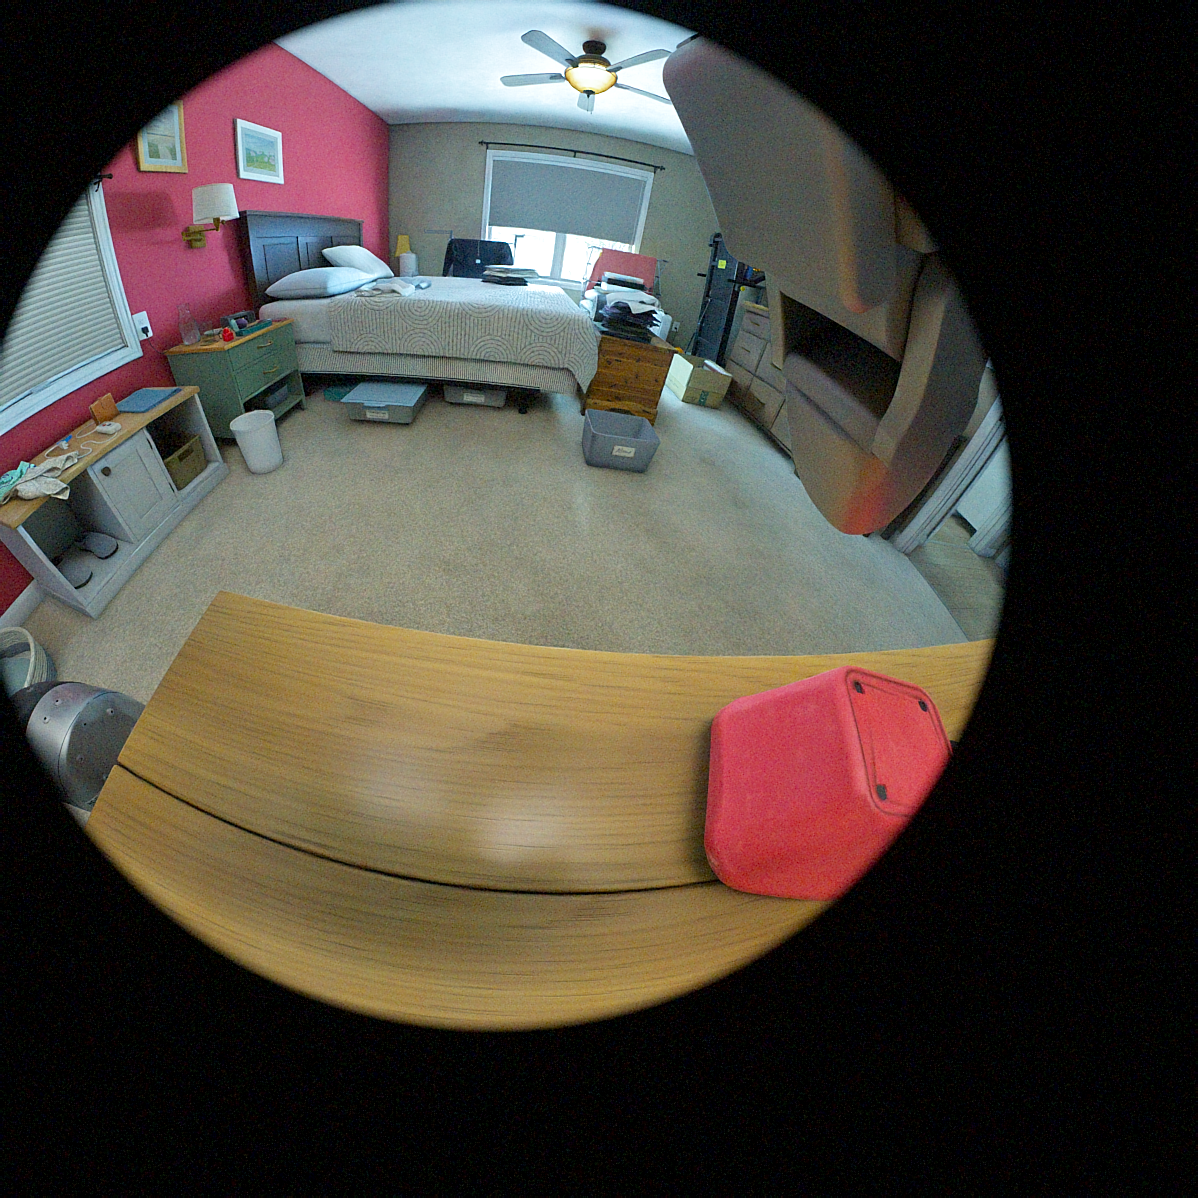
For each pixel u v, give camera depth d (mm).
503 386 1976
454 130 2771
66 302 745
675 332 4005
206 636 169
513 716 158
